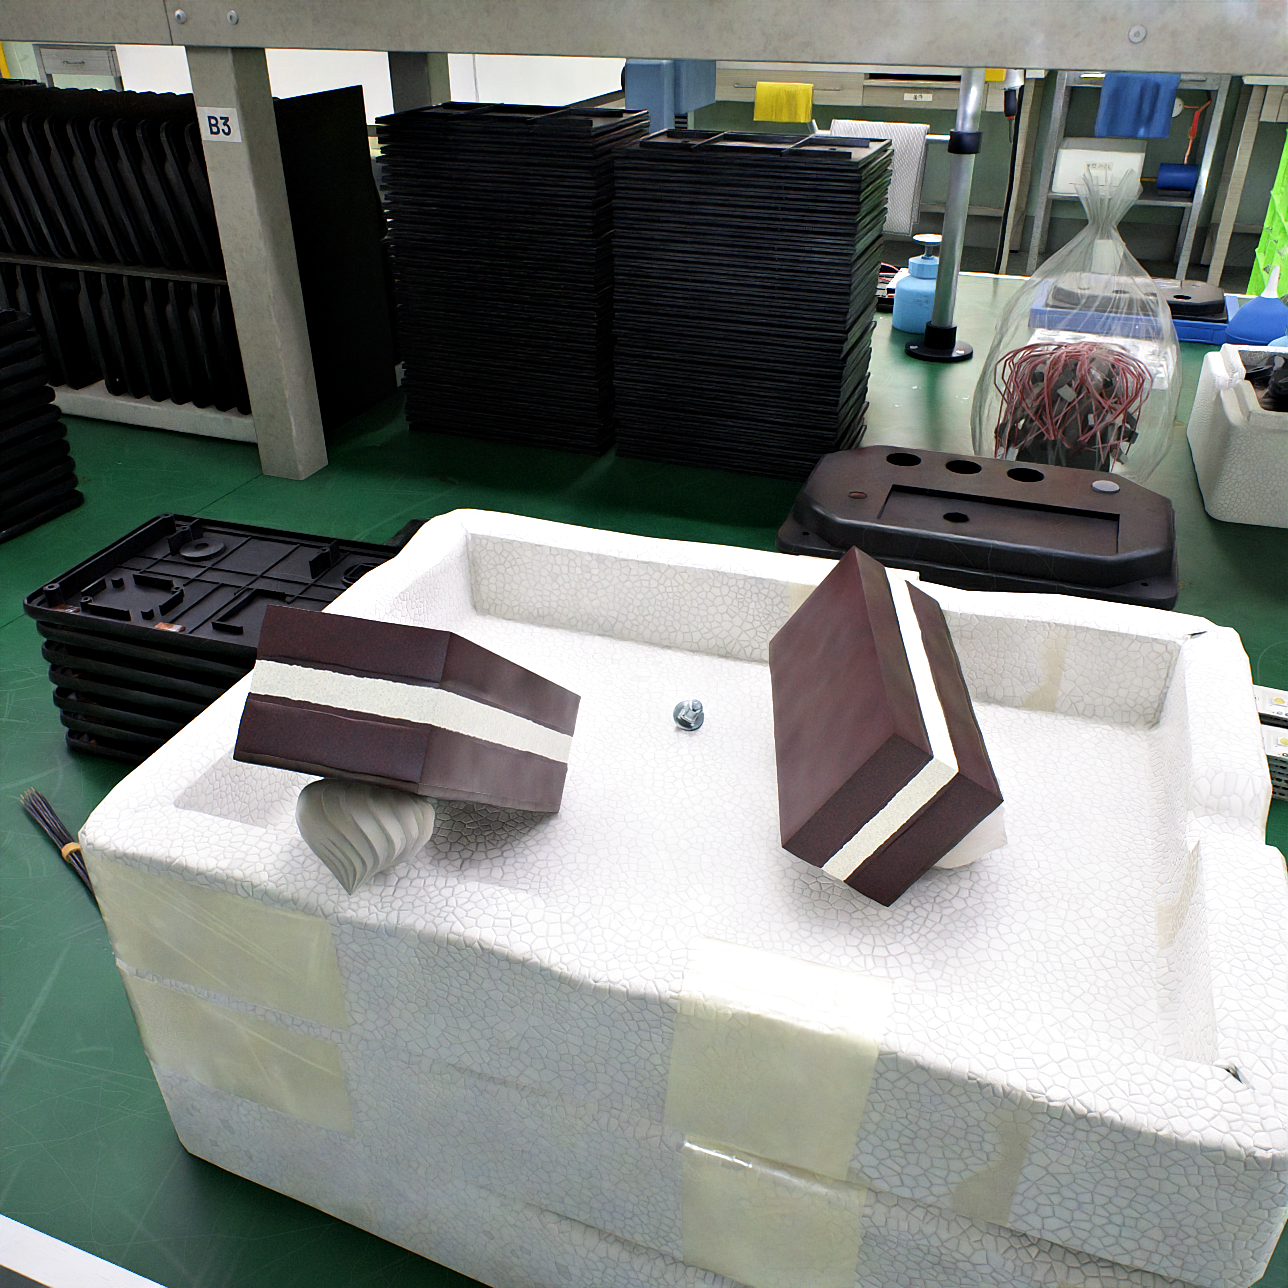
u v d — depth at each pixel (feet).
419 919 0.999
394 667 0.952
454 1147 1.145
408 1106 1.141
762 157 2.779
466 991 1.009
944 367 3.978
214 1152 1.371
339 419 3.517
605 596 1.628
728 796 1.332
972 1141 0.892
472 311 3.241
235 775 1.228
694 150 2.889
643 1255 1.123
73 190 3.202
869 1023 0.893
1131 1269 0.921
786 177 2.834
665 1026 0.945
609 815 1.304
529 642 1.626
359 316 3.516
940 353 4.038
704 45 2.235
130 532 2.193
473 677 1.004
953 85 13.609
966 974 1.101
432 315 3.286
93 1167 1.396
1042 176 14.154
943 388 3.793
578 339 3.163
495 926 0.984
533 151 2.955
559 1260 1.173
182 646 1.881
